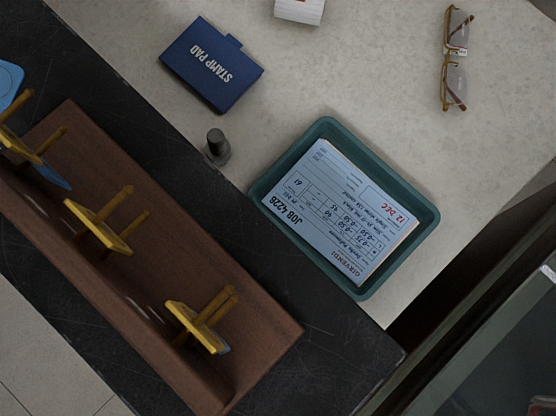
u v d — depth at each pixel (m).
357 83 0.847
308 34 0.861
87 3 0.868
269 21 0.864
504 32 0.861
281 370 0.539
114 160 0.558
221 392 0.402
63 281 0.553
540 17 0.865
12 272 0.555
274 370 0.539
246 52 0.855
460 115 0.838
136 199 0.552
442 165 0.824
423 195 0.816
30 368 1.512
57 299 0.550
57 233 0.385
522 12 0.867
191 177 0.572
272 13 0.866
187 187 0.570
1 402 1.498
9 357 1.517
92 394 1.500
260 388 0.536
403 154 0.827
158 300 0.534
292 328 0.530
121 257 0.541
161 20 0.864
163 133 0.580
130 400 0.534
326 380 0.537
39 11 0.603
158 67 0.850
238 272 0.539
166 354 0.370
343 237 0.796
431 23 0.864
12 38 0.598
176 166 0.574
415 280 0.794
